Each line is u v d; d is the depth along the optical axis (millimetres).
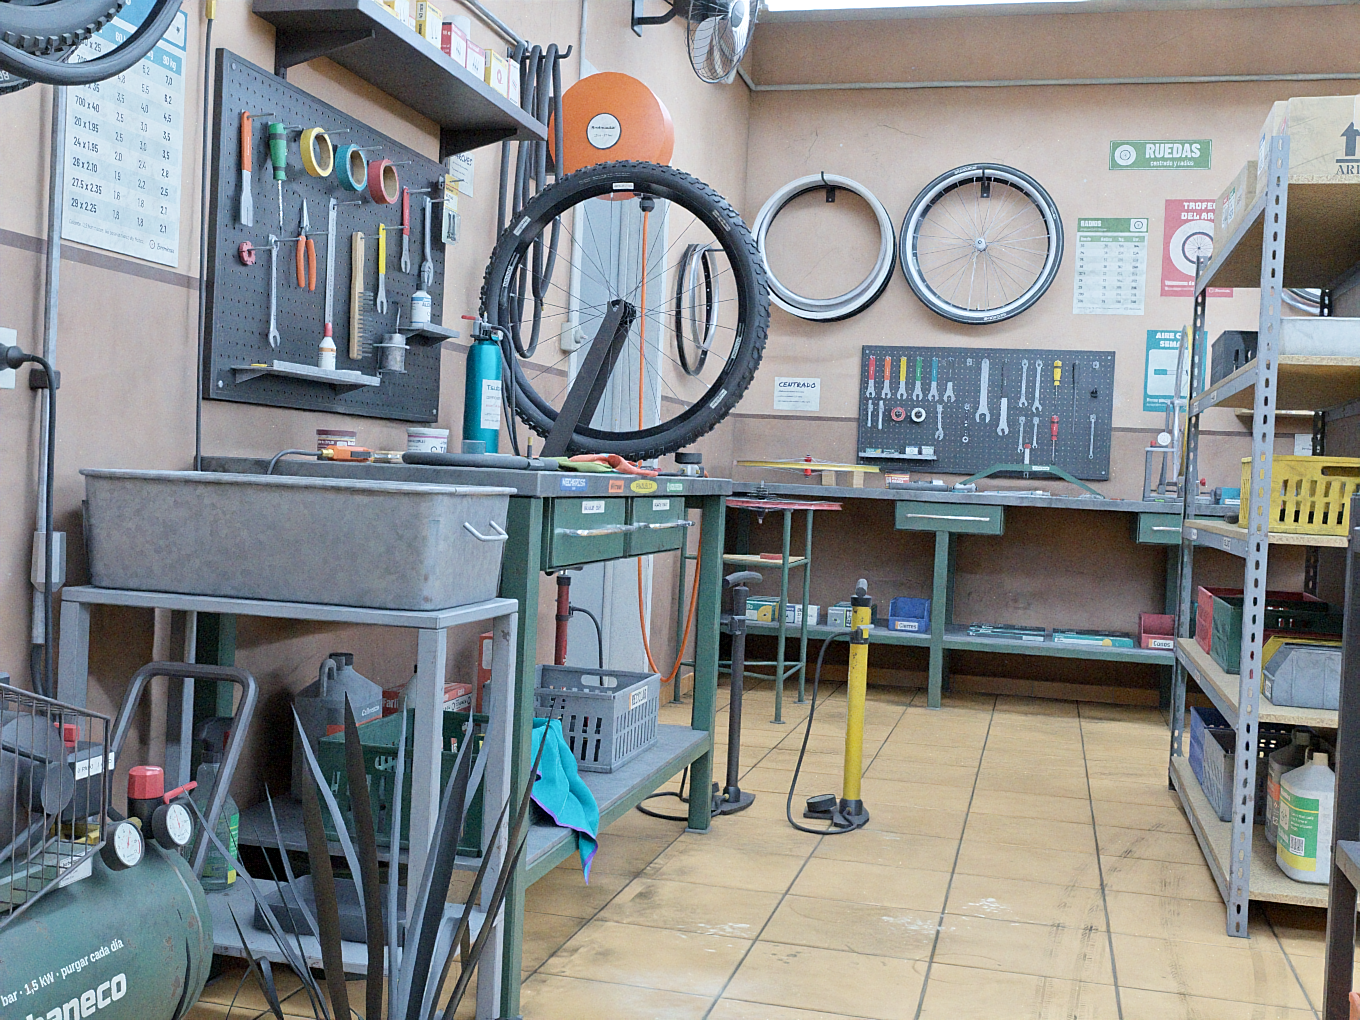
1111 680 6438
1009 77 6530
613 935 2886
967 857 3626
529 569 2361
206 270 2545
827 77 6729
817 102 6742
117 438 2326
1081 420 6445
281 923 2139
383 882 2572
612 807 2903
